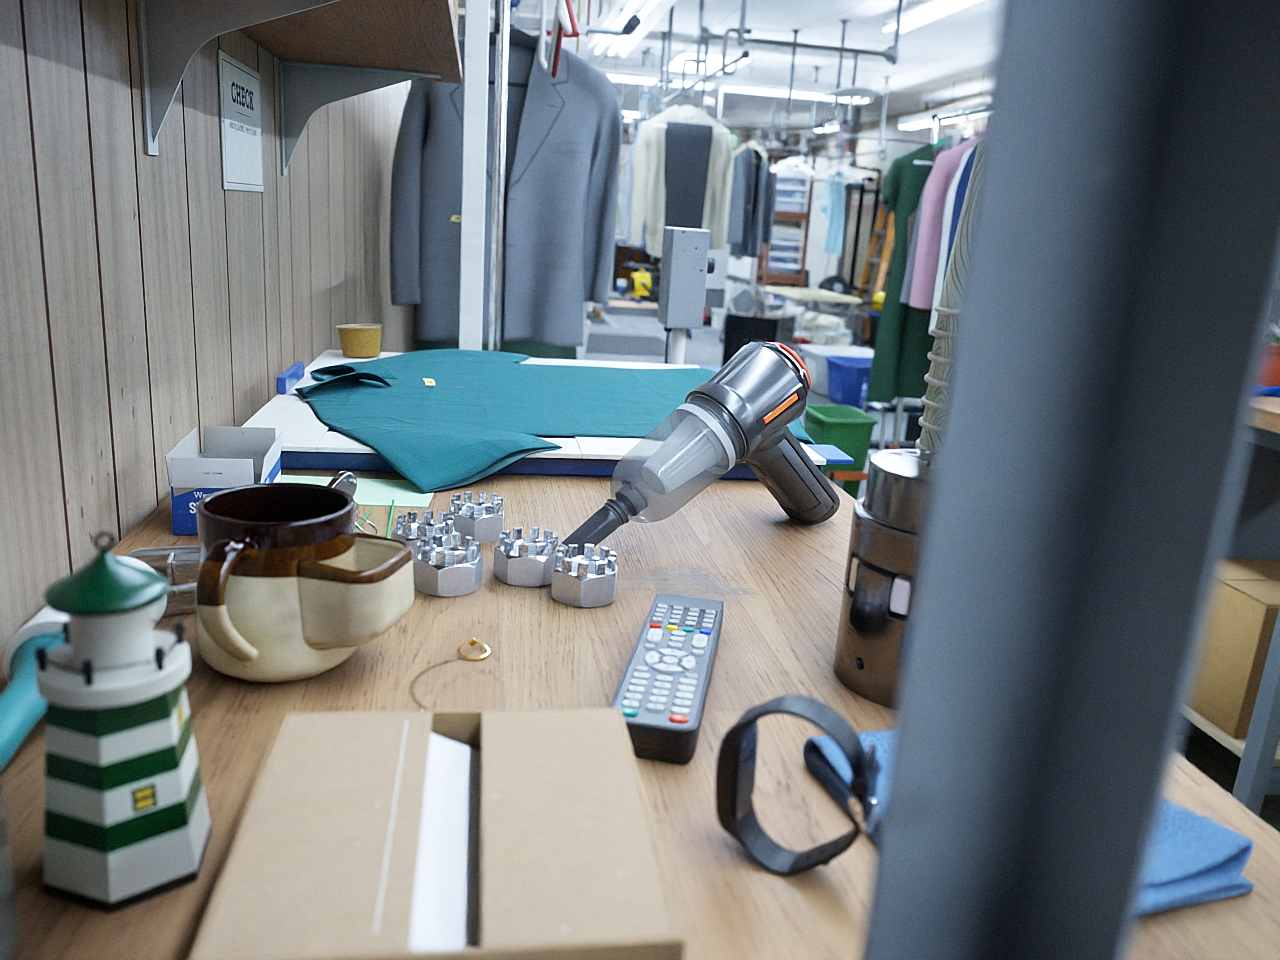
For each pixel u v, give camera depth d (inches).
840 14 238.34
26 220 25.30
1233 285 6.05
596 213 102.91
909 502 22.20
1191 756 93.85
